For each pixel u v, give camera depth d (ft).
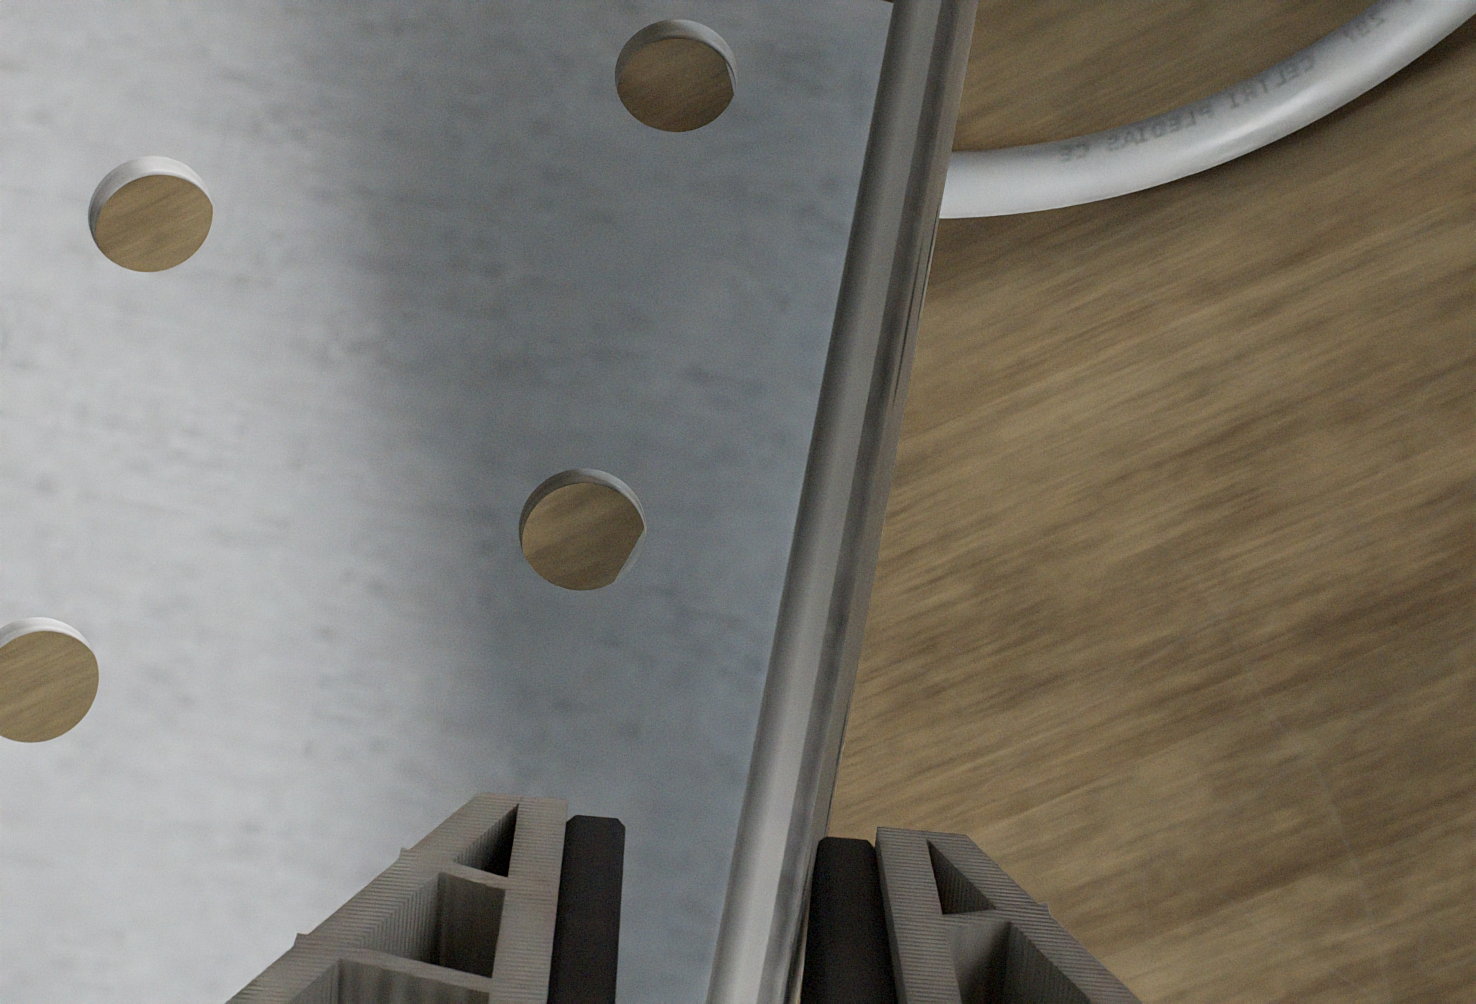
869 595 0.477
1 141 0.515
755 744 0.356
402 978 0.357
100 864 0.484
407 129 0.515
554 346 0.506
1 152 0.514
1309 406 0.870
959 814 0.866
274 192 0.512
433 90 0.517
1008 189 0.921
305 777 0.488
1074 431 0.904
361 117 0.516
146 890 0.483
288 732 0.490
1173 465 0.883
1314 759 0.822
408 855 0.393
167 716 0.490
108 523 0.498
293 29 0.520
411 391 0.504
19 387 0.504
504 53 0.519
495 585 0.496
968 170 0.926
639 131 0.515
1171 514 0.876
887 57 0.377
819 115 0.516
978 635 0.889
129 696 0.491
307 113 0.516
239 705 0.491
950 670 0.888
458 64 0.518
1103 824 0.844
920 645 0.897
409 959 0.360
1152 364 0.901
